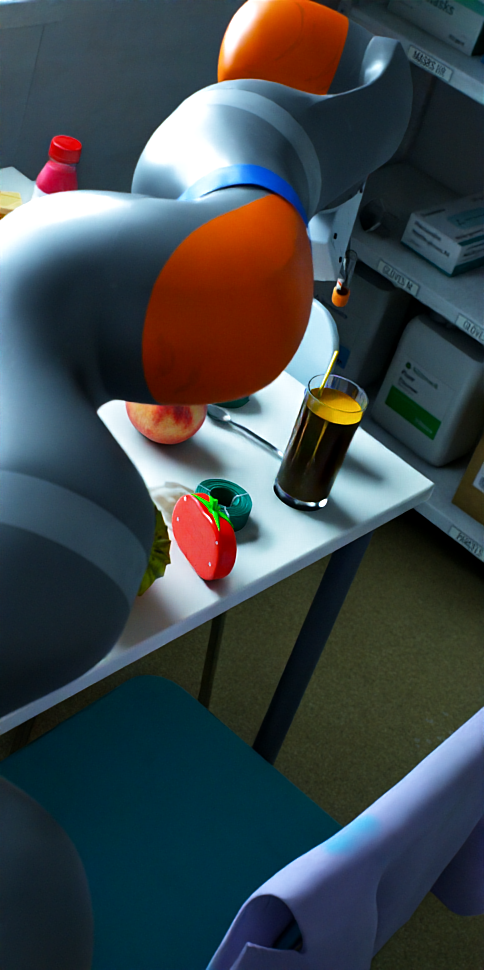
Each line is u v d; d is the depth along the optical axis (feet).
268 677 8.742
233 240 3.282
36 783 5.746
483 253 9.650
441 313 9.310
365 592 9.573
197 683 8.548
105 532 2.987
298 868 4.259
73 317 3.246
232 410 6.287
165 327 3.217
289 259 3.326
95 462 3.042
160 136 3.813
